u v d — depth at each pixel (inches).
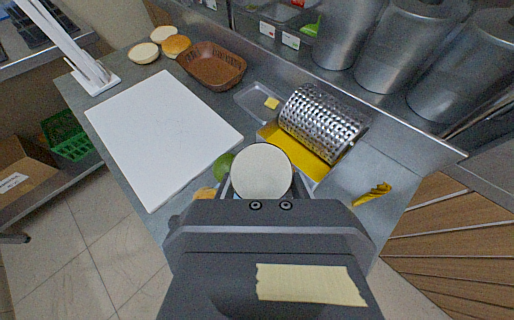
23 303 40.80
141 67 25.26
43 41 29.12
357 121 12.96
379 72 19.28
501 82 14.08
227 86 22.54
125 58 26.49
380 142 16.61
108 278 42.64
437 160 14.00
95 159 48.79
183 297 2.64
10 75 27.48
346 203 14.95
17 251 46.25
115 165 17.51
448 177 17.67
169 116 19.68
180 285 2.78
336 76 22.91
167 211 15.12
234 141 17.73
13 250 46.40
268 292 2.64
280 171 6.21
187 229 3.70
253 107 20.64
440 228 22.29
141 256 44.71
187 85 23.02
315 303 2.49
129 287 41.62
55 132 54.03
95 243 46.56
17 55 27.89
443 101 16.96
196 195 13.08
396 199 14.97
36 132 55.47
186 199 15.58
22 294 41.65
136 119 19.62
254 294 2.64
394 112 19.63
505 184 14.69
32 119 53.04
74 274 43.28
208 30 24.80
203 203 4.34
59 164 48.39
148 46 26.49
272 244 3.38
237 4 33.33
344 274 2.84
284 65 19.00
